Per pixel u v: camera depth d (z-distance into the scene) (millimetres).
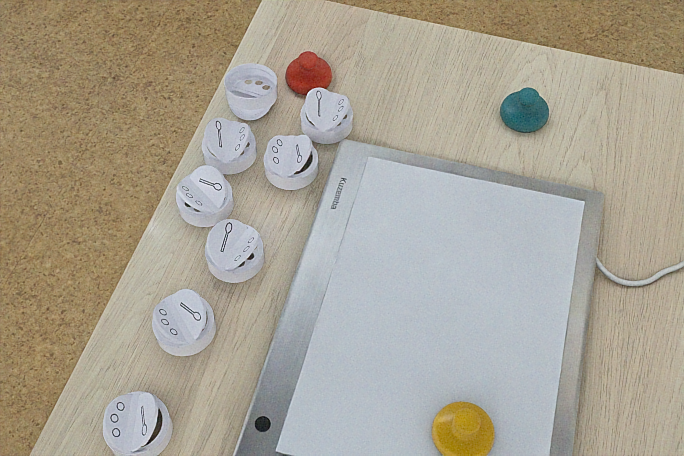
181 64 2393
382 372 900
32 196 2153
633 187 1054
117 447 852
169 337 908
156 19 2487
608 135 1097
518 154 1082
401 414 875
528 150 1085
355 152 1057
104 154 2224
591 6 2510
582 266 969
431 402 882
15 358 1918
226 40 2442
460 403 864
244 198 1047
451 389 890
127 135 2258
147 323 956
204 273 990
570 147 1087
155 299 972
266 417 872
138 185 2171
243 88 1110
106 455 876
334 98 1101
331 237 991
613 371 924
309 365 904
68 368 1904
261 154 1083
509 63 1165
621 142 1091
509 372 900
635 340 943
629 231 1019
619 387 914
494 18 2486
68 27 2470
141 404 876
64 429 891
